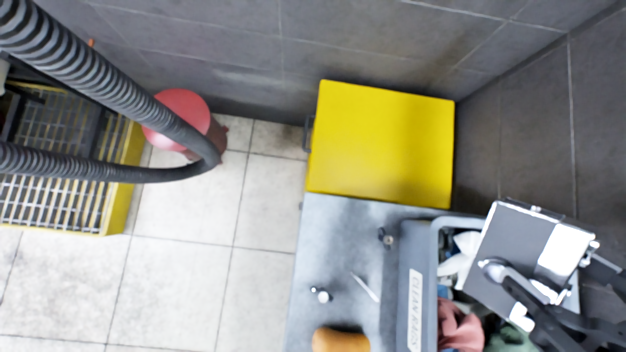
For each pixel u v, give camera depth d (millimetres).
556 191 559
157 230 1342
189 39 792
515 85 709
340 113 864
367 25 639
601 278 209
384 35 667
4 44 295
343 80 919
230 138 1451
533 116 640
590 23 536
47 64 338
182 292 1309
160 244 1334
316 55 791
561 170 554
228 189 1408
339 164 837
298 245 546
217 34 751
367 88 887
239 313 1319
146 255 1319
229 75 991
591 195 492
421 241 468
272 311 1336
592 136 504
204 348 1280
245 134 1463
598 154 489
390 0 558
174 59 924
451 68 769
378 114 876
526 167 640
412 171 857
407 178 851
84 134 1257
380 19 615
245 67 916
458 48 679
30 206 1198
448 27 612
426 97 904
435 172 864
